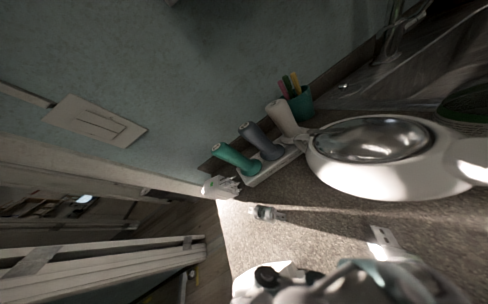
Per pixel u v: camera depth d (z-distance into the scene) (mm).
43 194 2582
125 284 720
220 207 249
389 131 73
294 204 169
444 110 104
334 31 260
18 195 2352
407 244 97
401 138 69
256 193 221
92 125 197
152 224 1944
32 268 493
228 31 198
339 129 95
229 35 201
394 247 87
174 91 221
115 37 160
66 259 627
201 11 174
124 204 3045
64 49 152
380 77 247
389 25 224
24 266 486
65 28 143
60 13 136
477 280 75
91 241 1865
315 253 123
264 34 218
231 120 301
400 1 200
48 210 2339
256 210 170
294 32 233
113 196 1615
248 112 305
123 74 184
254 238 168
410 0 280
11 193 2317
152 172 305
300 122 299
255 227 178
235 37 205
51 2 131
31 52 145
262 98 295
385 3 263
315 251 124
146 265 721
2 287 427
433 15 296
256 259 149
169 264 797
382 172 71
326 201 150
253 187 236
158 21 165
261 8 195
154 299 1005
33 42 141
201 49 199
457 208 96
